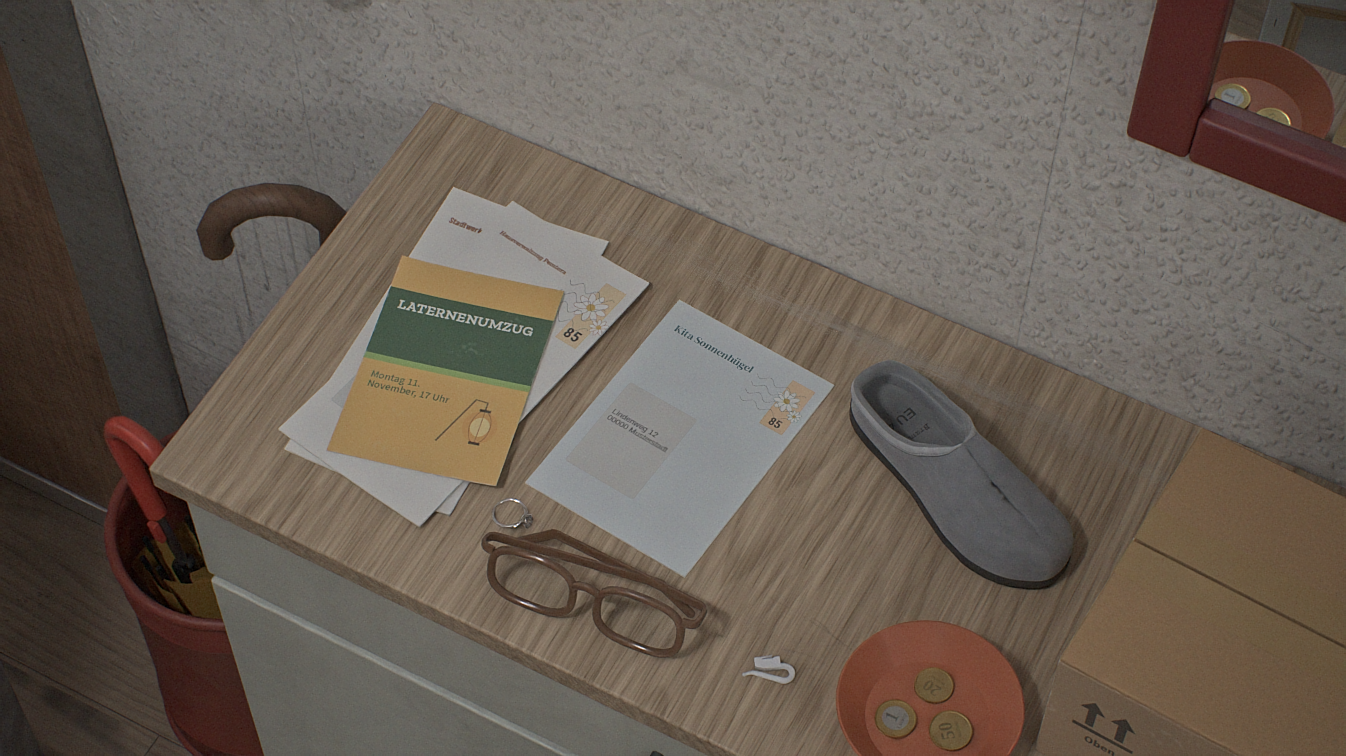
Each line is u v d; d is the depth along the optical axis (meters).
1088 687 1.292
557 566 1.396
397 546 1.449
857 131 1.448
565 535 1.426
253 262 1.936
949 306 1.533
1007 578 1.425
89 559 2.510
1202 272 1.393
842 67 1.411
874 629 1.418
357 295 1.549
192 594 2.034
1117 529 1.455
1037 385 1.512
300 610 1.562
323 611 1.545
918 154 1.437
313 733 1.722
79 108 1.861
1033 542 1.415
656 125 1.541
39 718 2.411
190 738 2.163
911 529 1.455
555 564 1.396
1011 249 1.461
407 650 1.526
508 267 1.555
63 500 2.521
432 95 1.638
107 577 2.498
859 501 1.466
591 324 1.530
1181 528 1.330
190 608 2.051
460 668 1.506
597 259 1.558
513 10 1.524
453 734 1.594
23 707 2.418
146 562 2.032
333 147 1.748
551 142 1.611
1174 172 1.342
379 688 1.597
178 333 2.098
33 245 2.114
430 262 1.561
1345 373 1.398
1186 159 1.329
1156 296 1.428
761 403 1.503
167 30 1.739
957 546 1.435
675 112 1.521
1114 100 1.322
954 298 1.525
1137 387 1.502
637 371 1.515
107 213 1.968
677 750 1.440
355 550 1.447
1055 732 1.347
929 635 1.398
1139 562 1.318
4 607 2.479
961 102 1.384
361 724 1.662
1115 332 1.472
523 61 1.559
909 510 1.462
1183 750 1.285
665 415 1.498
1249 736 1.262
